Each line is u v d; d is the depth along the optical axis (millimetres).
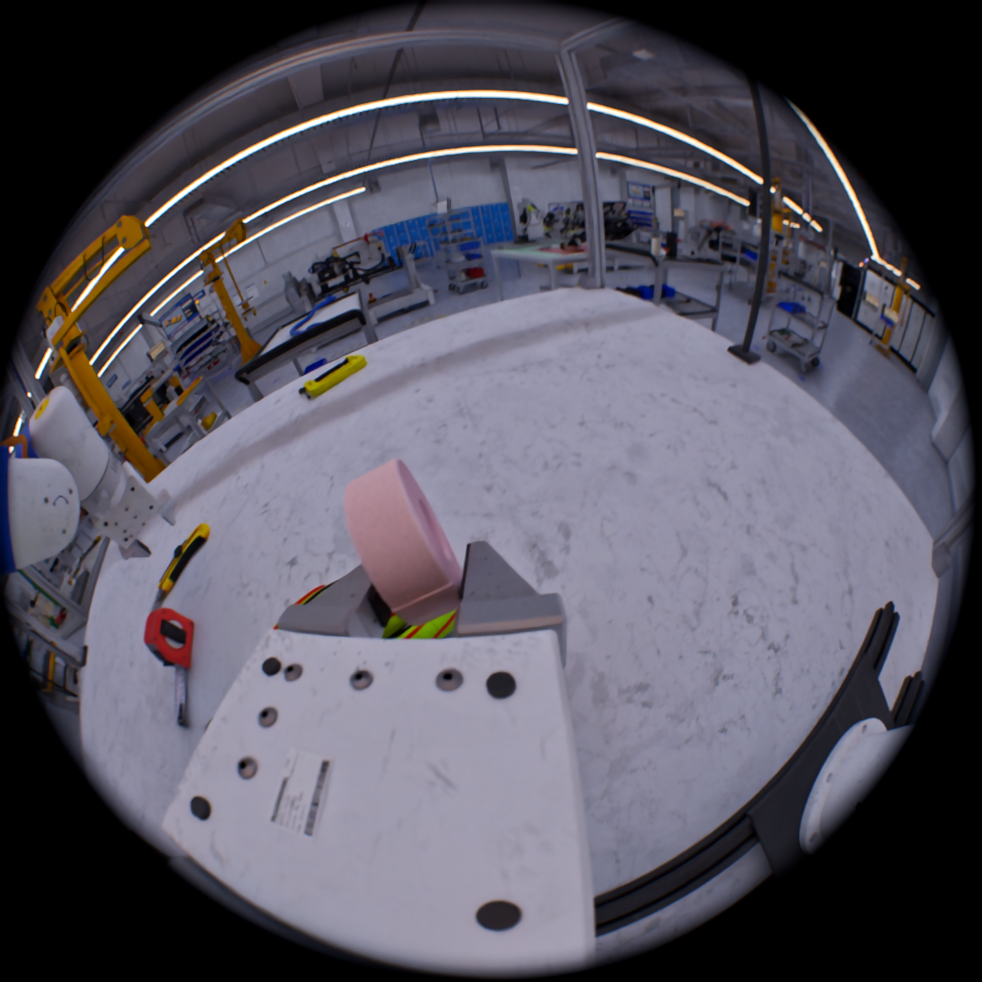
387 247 8042
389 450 393
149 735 129
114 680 170
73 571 547
